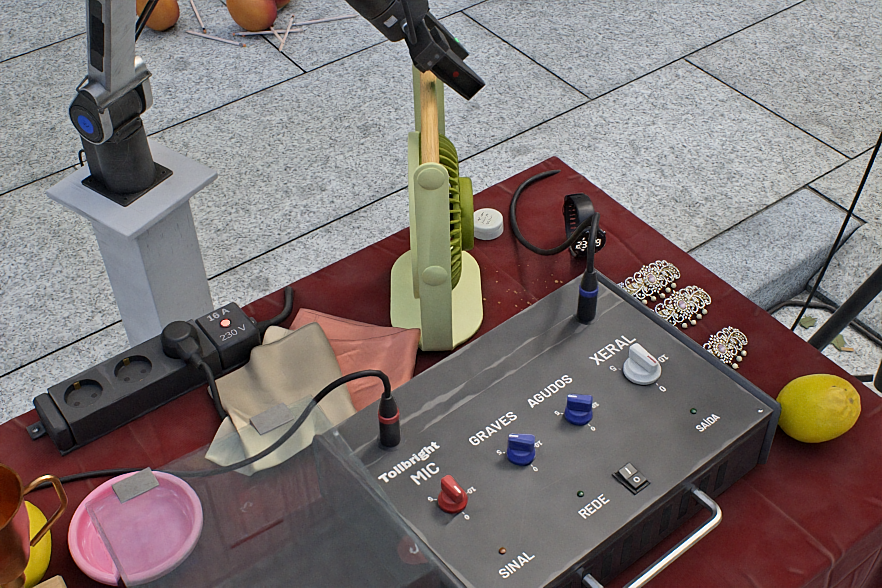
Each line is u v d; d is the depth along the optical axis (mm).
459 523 971
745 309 1281
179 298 1651
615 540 973
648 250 1357
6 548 862
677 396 1067
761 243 2321
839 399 1079
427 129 1106
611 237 1375
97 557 1056
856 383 1198
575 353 1110
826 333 1685
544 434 1038
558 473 1006
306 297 1312
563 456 1019
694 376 1084
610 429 1040
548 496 989
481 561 943
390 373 1211
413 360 1219
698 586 1028
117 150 1466
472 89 1184
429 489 997
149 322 1660
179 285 1639
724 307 1284
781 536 1064
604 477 1002
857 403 1087
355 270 1344
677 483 995
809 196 2425
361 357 1231
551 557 944
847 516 1078
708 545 1059
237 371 1216
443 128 1257
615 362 1100
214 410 1193
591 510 977
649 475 1002
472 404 1066
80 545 1052
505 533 962
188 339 1184
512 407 1062
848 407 1080
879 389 1757
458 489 964
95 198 1518
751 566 1042
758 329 1258
